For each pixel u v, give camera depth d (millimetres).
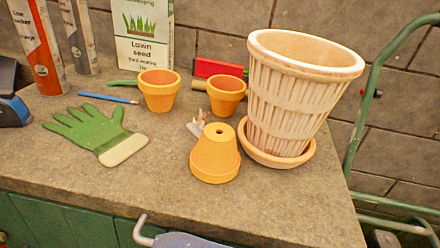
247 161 497
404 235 1167
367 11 663
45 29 502
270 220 391
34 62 522
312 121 423
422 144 871
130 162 447
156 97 550
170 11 673
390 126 850
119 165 437
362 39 705
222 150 410
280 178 472
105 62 776
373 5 653
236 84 628
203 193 415
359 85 784
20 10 462
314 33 716
